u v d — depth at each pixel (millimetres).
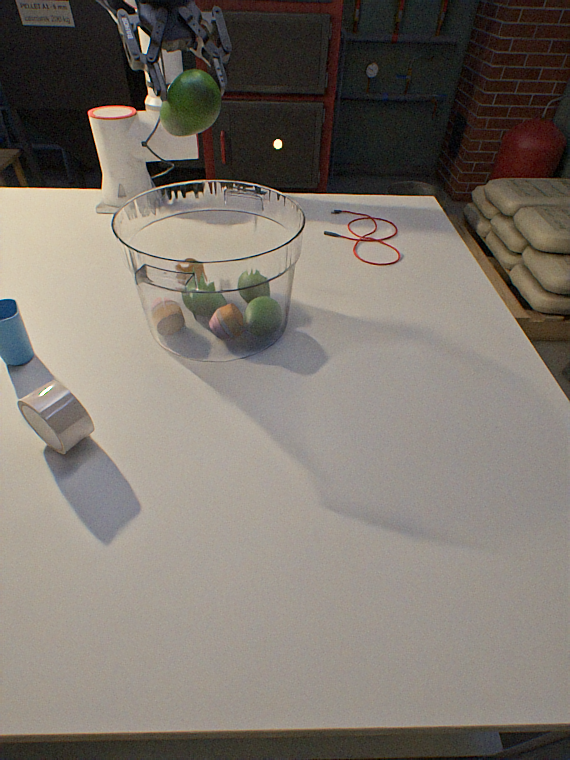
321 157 2568
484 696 442
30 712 422
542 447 671
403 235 1167
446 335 863
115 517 569
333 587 514
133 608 491
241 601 500
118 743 914
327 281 993
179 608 493
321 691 441
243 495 597
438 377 776
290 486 609
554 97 3091
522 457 656
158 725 418
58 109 2539
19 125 2590
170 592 505
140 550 539
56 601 494
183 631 476
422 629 484
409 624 488
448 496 605
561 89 3058
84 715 422
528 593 515
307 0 2076
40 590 502
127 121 1094
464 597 510
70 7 2231
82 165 3836
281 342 833
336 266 1041
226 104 2327
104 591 503
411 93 3436
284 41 2147
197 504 586
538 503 601
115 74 2430
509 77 3002
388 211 1274
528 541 561
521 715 432
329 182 3807
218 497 594
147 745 913
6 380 741
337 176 3915
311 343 834
